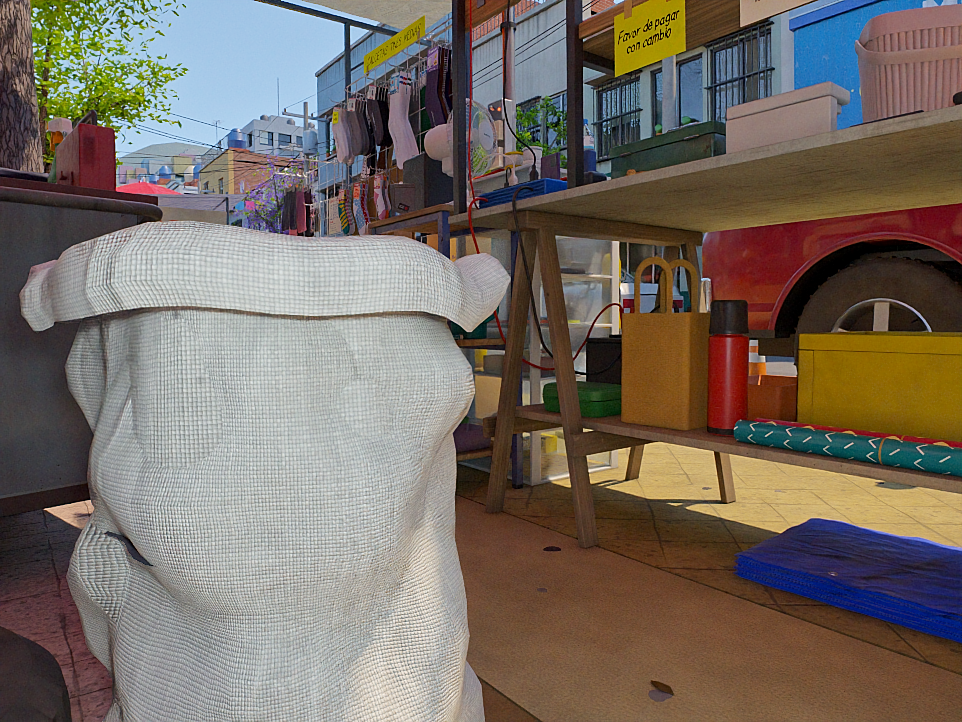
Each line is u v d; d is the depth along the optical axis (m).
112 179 1.295
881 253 2.960
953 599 0.998
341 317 0.399
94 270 0.329
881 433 1.044
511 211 1.480
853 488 1.860
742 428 1.184
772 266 2.826
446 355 0.437
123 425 0.400
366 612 0.428
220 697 0.381
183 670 0.402
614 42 1.269
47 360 1.188
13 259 1.137
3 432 1.134
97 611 0.475
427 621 0.445
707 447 1.217
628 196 1.301
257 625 0.390
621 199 1.334
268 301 0.343
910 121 0.812
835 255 2.709
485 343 1.857
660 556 1.359
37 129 3.263
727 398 1.249
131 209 1.216
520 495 1.849
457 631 0.459
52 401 1.197
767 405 1.337
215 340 0.370
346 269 0.350
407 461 0.420
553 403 1.606
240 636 0.391
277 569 0.383
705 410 1.375
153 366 0.380
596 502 1.769
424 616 0.446
